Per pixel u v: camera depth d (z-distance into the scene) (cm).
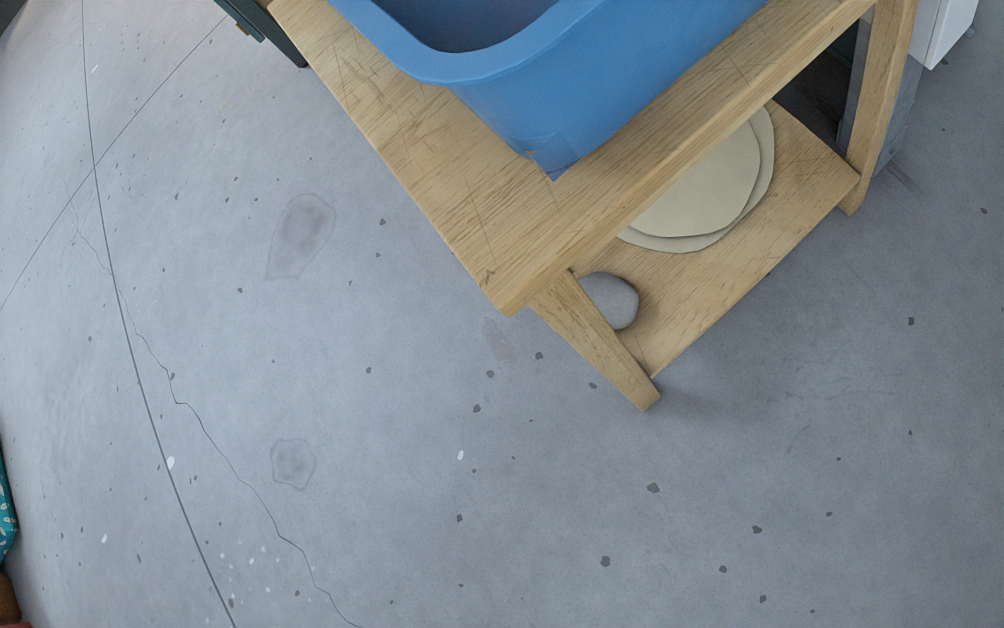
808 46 34.1
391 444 100.5
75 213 169.1
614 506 84.5
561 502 87.5
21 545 137.0
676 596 77.0
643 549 81.0
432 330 104.1
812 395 78.5
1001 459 63.3
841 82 89.5
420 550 93.0
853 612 66.3
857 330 78.4
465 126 40.6
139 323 136.3
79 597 120.5
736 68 34.5
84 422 135.9
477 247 37.3
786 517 74.8
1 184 217.7
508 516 89.7
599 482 86.4
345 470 102.2
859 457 73.1
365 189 119.3
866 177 73.0
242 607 101.6
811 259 84.0
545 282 36.6
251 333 119.7
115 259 149.3
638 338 76.6
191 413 120.2
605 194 35.3
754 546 75.2
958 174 77.2
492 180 38.4
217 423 116.5
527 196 37.1
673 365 87.6
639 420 87.1
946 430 68.6
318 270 117.6
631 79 32.1
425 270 108.2
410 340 105.1
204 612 104.5
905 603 63.4
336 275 115.5
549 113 30.5
